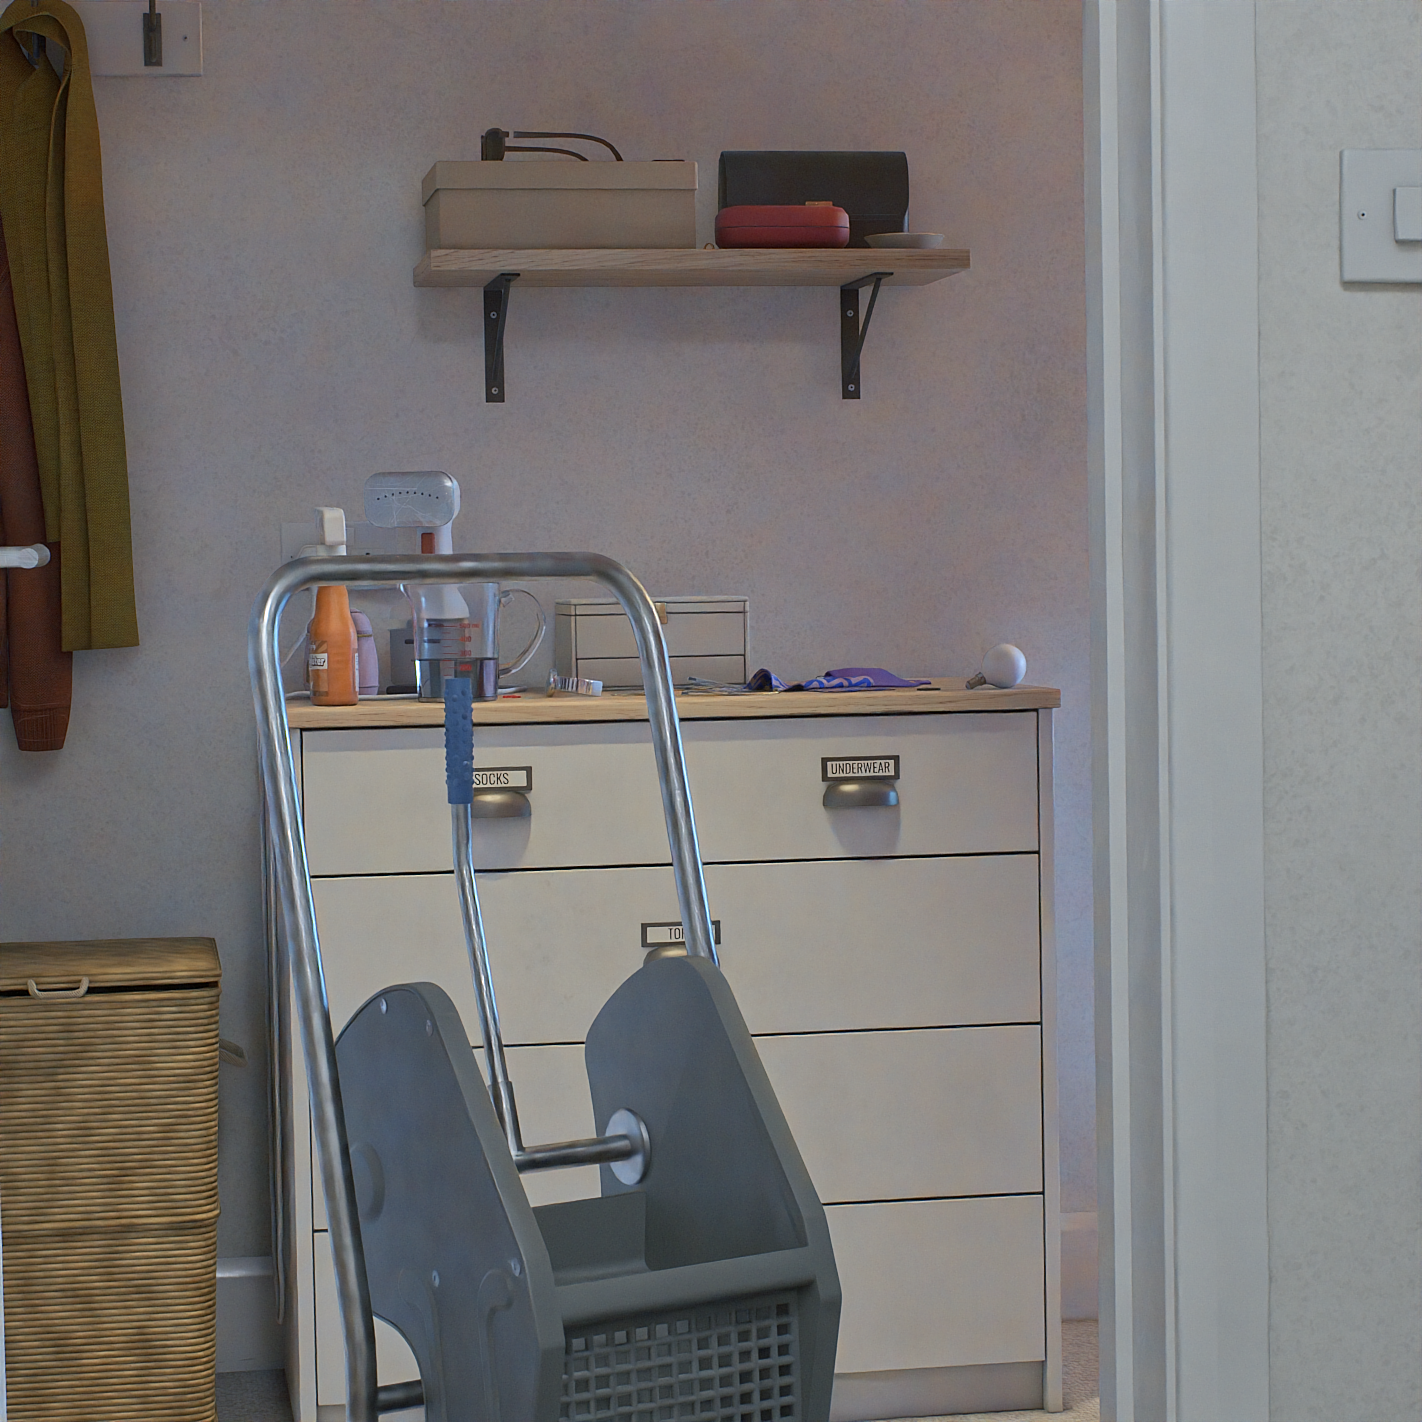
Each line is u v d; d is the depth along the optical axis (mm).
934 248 4012
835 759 3742
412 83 4080
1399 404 2115
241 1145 4097
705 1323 2267
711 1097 2249
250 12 4042
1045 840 3792
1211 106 2068
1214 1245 2100
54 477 3947
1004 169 4217
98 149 3971
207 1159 3718
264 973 3996
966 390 4220
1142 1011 2144
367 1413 2138
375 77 4072
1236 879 2092
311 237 4066
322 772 3643
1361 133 2103
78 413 3944
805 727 3736
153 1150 3698
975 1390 3825
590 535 4143
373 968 3662
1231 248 2074
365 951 3659
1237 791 2090
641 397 4147
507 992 3689
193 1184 3710
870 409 4199
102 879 4054
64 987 3671
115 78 4017
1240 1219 2102
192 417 4050
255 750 4080
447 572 2309
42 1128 3674
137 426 4039
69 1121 3679
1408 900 2130
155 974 3680
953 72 4200
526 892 3688
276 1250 3967
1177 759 2087
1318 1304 2131
